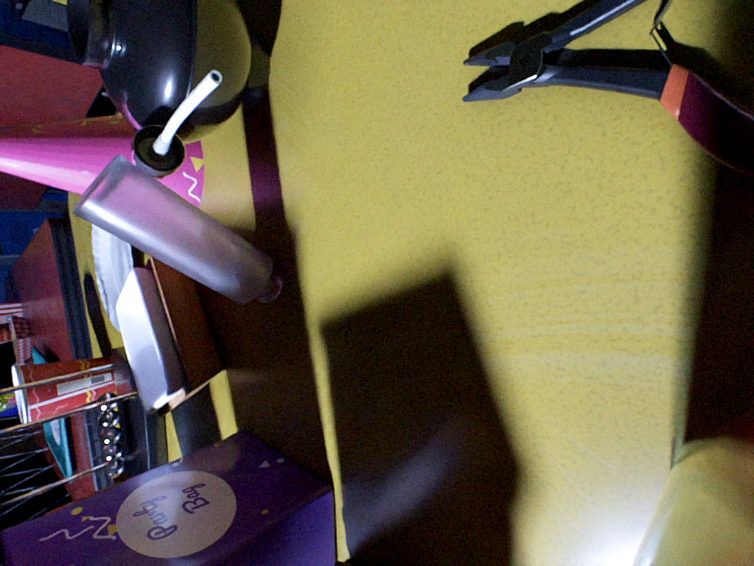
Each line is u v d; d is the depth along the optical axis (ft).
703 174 0.369
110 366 1.649
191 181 1.047
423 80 0.562
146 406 1.139
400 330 0.648
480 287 0.541
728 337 0.371
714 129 0.340
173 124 0.530
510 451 0.539
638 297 0.416
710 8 0.352
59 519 0.741
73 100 3.370
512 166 0.491
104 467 1.555
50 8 8.951
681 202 0.382
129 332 1.194
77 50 0.666
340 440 0.790
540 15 0.447
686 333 0.392
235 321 1.030
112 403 1.378
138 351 1.184
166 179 1.015
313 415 0.843
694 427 0.397
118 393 1.680
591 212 0.437
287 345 0.877
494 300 0.529
